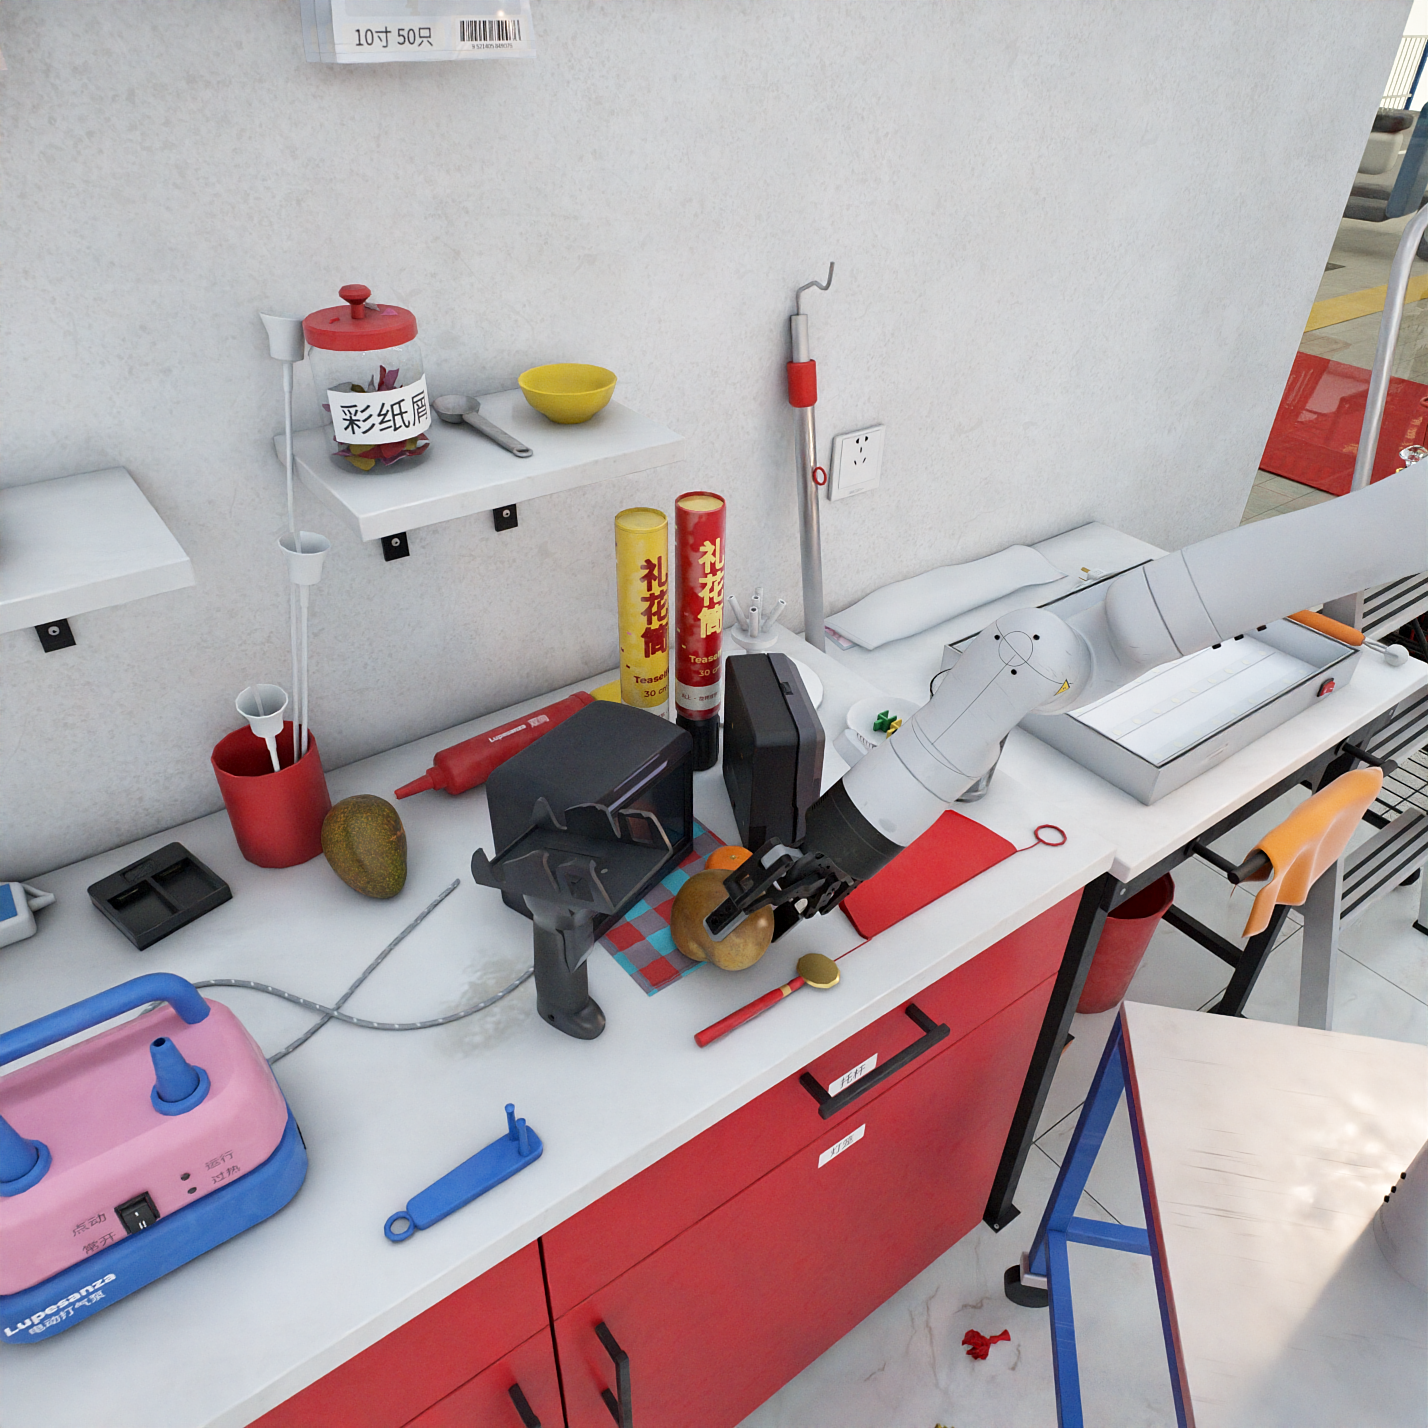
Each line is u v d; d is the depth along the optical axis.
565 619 1.214
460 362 0.991
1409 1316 0.865
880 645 1.445
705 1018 0.864
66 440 0.829
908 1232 1.301
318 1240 0.708
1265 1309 0.867
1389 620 1.594
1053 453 1.632
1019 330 1.446
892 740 0.809
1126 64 1.324
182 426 0.875
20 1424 0.616
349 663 1.074
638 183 1.012
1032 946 1.091
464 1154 0.761
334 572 1.017
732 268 1.121
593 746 0.903
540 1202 0.733
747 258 1.126
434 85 0.865
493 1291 0.779
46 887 0.969
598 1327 0.907
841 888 0.906
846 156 1.139
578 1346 0.907
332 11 0.692
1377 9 1.582
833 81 1.086
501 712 1.211
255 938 0.924
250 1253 0.700
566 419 0.950
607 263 1.032
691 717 1.087
